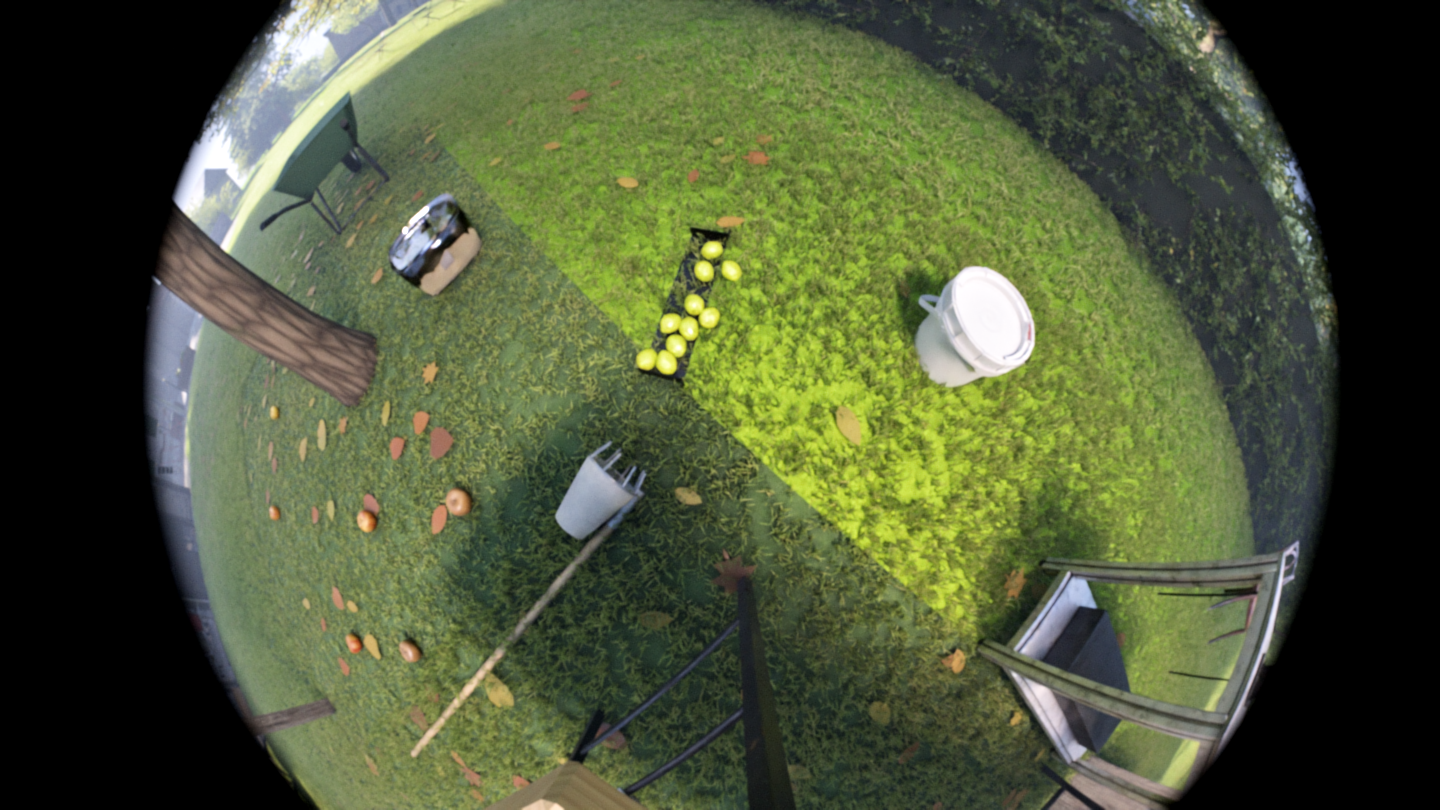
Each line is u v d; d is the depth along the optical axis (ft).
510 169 3.527
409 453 2.495
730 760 1.894
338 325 2.231
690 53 4.419
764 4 5.696
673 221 3.290
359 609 1.876
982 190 3.754
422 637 1.982
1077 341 3.092
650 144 3.577
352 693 1.417
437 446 2.516
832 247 3.189
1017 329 2.298
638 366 2.851
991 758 1.691
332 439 2.450
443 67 5.480
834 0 4.491
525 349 2.864
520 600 2.195
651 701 1.568
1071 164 4.316
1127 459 2.649
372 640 1.786
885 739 1.955
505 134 3.858
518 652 2.033
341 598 1.861
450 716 1.694
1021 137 4.485
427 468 2.469
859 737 1.975
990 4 2.880
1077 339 3.016
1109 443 2.706
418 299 3.004
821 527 2.534
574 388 2.778
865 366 2.877
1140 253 3.802
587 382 2.797
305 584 1.767
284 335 1.412
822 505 2.544
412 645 1.840
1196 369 3.268
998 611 2.216
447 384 2.718
